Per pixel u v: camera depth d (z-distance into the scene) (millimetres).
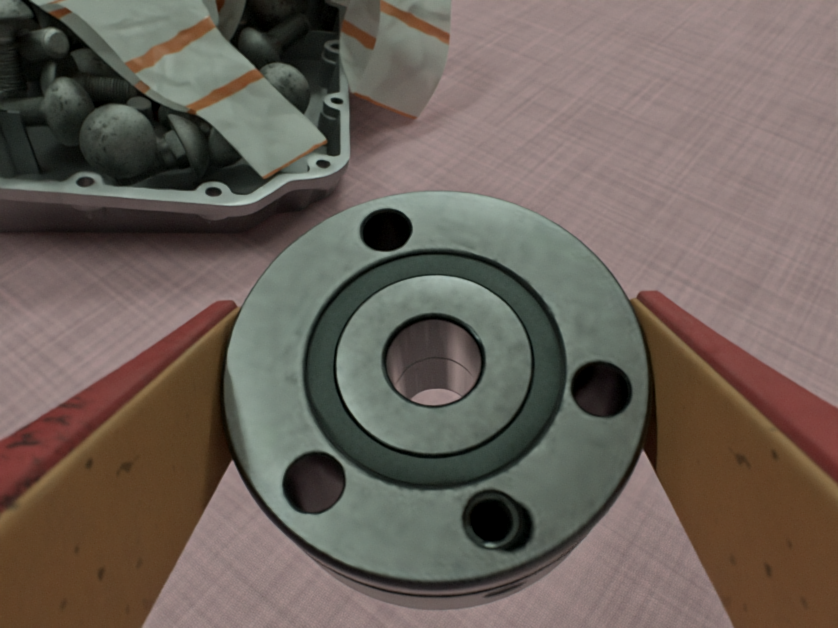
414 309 92
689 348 77
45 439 56
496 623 216
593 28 488
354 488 81
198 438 82
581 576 227
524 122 403
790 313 311
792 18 518
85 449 57
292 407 86
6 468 51
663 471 84
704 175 378
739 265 331
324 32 420
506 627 215
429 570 76
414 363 102
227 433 85
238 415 86
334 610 216
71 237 322
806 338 302
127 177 308
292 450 83
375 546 78
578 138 395
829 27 511
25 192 279
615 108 418
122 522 63
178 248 320
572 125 404
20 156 337
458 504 79
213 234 327
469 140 388
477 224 97
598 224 346
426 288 93
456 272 94
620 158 384
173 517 74
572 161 380
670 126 408
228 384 88
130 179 316
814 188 375
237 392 87
